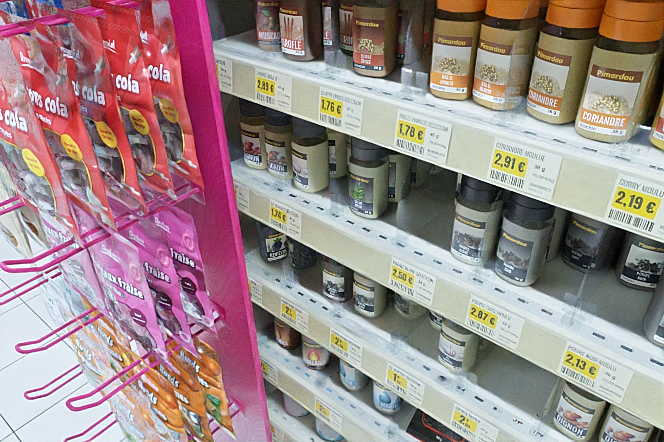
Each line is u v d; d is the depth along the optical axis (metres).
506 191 0.585
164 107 0.621
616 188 0.413
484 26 0.477
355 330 0.767
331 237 0.678
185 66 0.635
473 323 0.574
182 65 0.638
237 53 0.673
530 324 0.531
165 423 0.819
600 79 0.421
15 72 0.473
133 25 0.532
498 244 0.570
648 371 0.474
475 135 0.476
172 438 0.863
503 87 0.488
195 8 0.575
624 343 0.503
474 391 0.676
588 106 0.437
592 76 0.426
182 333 0.747
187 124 0.620
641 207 0.406
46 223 0.791
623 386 0.487
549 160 0.440
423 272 0.597
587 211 0.434
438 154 0.506
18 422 1.806
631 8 0.388
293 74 0.597
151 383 0.806
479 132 0.473
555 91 0.460
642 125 0.472
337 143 0.733
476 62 0.500
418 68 0.608
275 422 1.073
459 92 0.519
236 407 1.019
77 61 0.551
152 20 0.577
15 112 0.501
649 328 0.498
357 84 0.574
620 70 0.410
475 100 0.515
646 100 0.457
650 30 0.392
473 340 0.667
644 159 0.423
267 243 0.867
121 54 0.566
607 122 0.433
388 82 0.576
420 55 0.620
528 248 0.538
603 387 0.500
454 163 0.500
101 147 0.615
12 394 1.901
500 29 0.465
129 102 0.587
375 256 0.638
